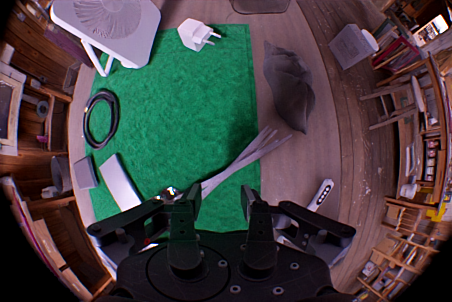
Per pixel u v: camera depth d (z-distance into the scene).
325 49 1.180
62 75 0.799
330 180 0.190
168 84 0.206
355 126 1.019
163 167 0.178
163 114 0.195
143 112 0.193
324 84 0.228
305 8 1.320
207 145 0.190
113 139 0.179
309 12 1.306
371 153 0.971
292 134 0.204
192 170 0.181
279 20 0.256
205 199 0.172
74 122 0.178
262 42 0.238
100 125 0.181
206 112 0.200
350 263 0.620
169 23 0.240
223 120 0.199
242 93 0.209
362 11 1.579
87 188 0.141
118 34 0.143
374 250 0.580
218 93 0.207
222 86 0.210
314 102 0.180
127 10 0.145
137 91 0.200
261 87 0.218
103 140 0.176
